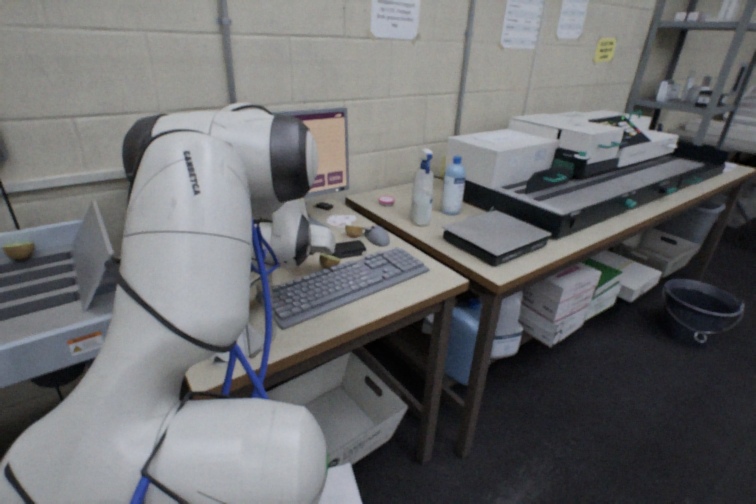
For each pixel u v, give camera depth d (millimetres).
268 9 1235
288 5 1264
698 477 1425
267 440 325
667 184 1724
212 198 360
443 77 1732
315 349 859
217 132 448
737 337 2124
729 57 2264
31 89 994
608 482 1395
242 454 315
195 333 333
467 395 1334
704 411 1684
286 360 822
